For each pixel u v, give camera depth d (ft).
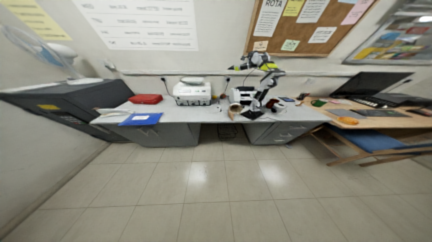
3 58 1.934
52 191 2.494
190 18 1.914
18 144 2.071
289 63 2.710
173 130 2.559
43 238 1.914
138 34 2.093
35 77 2.282
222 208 2.327
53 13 1.809
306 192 2.627
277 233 2.008
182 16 1.888
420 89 3.356
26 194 2.152
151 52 2.387
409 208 2.373
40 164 2.332
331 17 1.933
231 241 1.913
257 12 1.846
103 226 2.058
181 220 2.149
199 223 2.114
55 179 2.551
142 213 2.236
